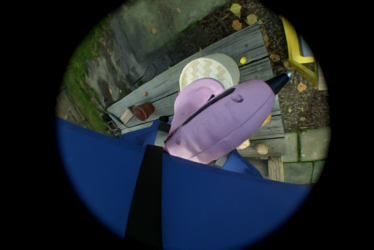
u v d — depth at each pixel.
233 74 0.307
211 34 1.018
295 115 1.063
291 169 1.384
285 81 0.068
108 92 2.200
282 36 0.800
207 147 0.078
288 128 1.156
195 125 0.079
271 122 0.424
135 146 0.056
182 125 0.094
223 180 0.056
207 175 0.055
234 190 0.053
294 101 1.008
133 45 1.408
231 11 0.856
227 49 0.362
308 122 1.035
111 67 1.792
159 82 0.545
